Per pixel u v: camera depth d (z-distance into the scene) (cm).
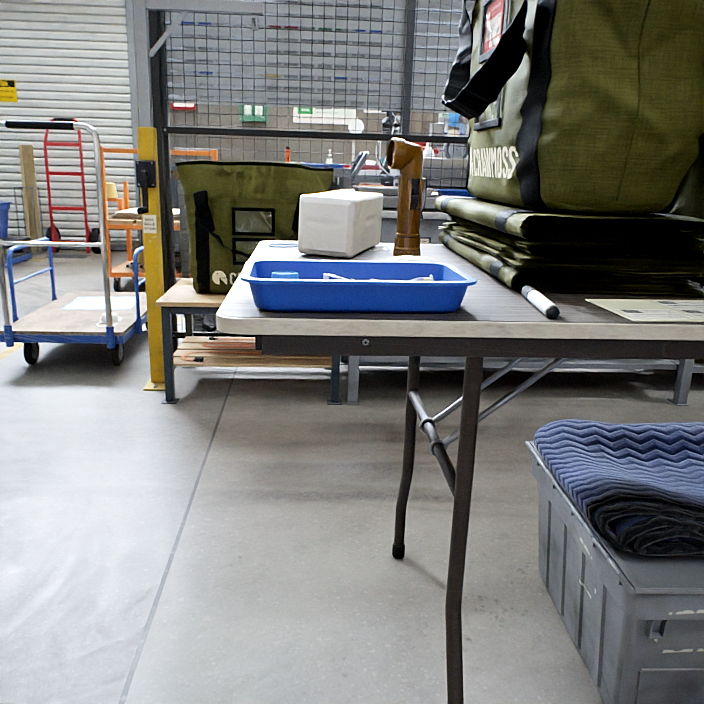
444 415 121.7
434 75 297.0
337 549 160.5
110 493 183.7
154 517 172.1
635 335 74.7
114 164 643.7
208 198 246.8
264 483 192.5
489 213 103.1
